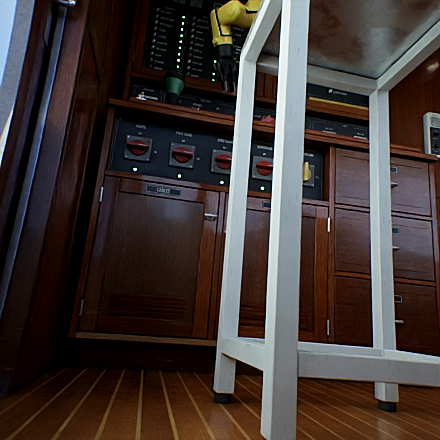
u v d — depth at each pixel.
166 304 1.242
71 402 0.745
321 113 1.879
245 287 1.308
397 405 1.005
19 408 0.689
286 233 0.590
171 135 1.430
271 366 0.542
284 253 0.581
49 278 0.976
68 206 1.074
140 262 1.256
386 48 1.016
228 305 0.879
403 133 2.144
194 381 1.088
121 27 1.632
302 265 1.369
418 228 1.495
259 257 1.343
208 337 1.239
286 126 0.634
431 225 1.515
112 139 1.383
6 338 0.807
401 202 1.507
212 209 1.343
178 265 1.279
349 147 1.507
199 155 1.434
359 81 1.120
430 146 2.117
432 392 1.329
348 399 1.016
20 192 0.898
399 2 0.883
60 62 0.971
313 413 0.811
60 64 0.969
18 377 0.846
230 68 1.526
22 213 0.869
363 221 1.453
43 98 0.940
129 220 1.281
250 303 1.299
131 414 0.685
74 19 1.005
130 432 0.583
